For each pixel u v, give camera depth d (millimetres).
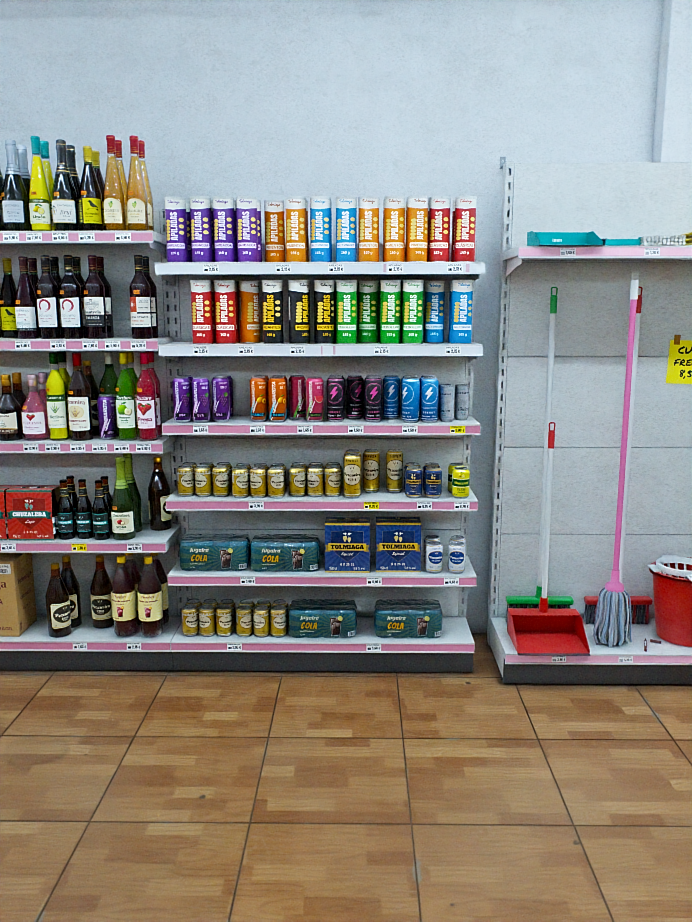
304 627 3100
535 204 3002
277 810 2270
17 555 3137
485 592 3473
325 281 2868
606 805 2291
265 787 2379
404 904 1911
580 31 3036
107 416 2990
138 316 2886
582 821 2220
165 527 3166
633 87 3071
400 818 2234
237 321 3007
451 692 2966
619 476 2949
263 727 2720
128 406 2965
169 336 3173
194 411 2960
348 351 2883
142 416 2957
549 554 3265
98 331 2911
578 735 2667
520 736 2661
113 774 2447
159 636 3130
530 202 3001
